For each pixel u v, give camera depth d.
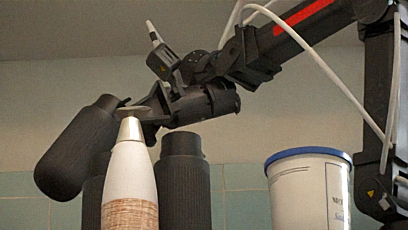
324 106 2.110
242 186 2.053
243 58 1.795
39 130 2.143
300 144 2.084
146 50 2.170
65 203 2.070
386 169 1.552
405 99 1.614
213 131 2.110
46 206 2.071
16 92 2.180
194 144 1.531
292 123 2.102
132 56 2.190
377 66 1.624
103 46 2.157
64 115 2.151
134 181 1.444
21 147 2.131
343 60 2.146
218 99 1.824
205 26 2.092
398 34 1.548
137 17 2.064
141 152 1.474
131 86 2.163
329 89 2.124
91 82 2.174
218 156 2.088
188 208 1.478
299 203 1.439
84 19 2.070
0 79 2.195
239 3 1.870
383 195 1.529
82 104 2.157
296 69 2.147
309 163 1.456
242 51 1.800
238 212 2.033
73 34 2.118
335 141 2.080
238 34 1.815
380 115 1.594
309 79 2.136
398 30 1.557
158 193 1.503
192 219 1.472
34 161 2.117
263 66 1.819
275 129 2.100
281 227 1.446
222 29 2.101
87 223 1.552
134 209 1.426
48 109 2.159
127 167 1.455
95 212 1.549
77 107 2.155
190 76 1.871
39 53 2.181
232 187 2.053
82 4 2.025
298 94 2.125
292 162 1.463
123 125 1.500
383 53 1.624
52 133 2.138
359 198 1.556
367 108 1.613
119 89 2.163
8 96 2.178
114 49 2.167
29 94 2.176
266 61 1.793
